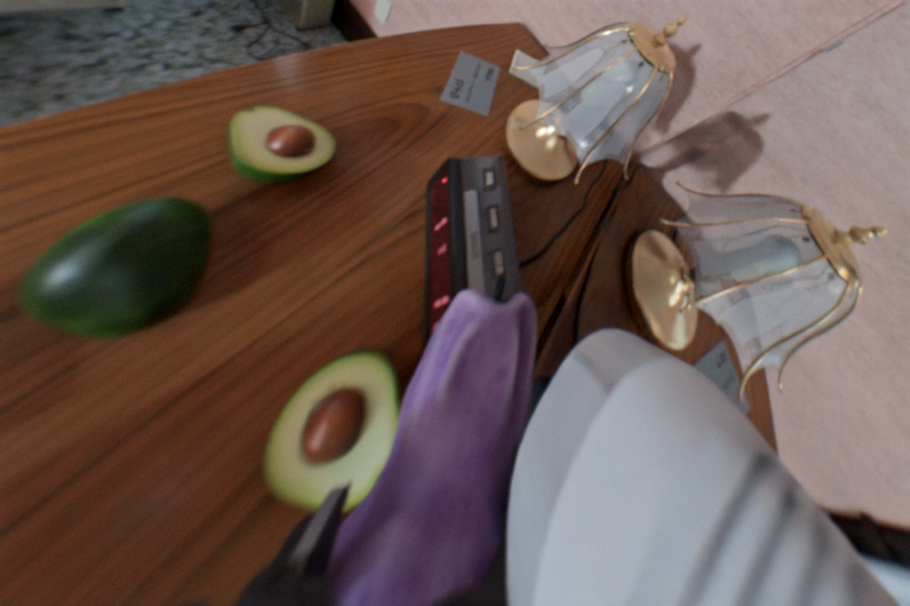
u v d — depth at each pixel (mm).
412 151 386
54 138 227
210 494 184
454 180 310
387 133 380
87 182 224
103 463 171
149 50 841
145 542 166
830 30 469
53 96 692
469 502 114
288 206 283
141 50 827
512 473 126
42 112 666
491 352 155
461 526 108
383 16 1056
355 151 346
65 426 171
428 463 122
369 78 410
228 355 216
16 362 173
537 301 369
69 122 235
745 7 516
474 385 143
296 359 233
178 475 181
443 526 107
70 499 161
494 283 280
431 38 525
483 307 169
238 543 180
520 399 151
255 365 221
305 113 338
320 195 302
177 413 193
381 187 340
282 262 259
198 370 206
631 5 613
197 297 223
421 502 112
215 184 263
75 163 226
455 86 492
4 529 149
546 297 378
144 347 199
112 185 230
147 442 182
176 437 188
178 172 254
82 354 186
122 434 179
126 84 771
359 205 317
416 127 409
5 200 200
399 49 469
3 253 189
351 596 92
